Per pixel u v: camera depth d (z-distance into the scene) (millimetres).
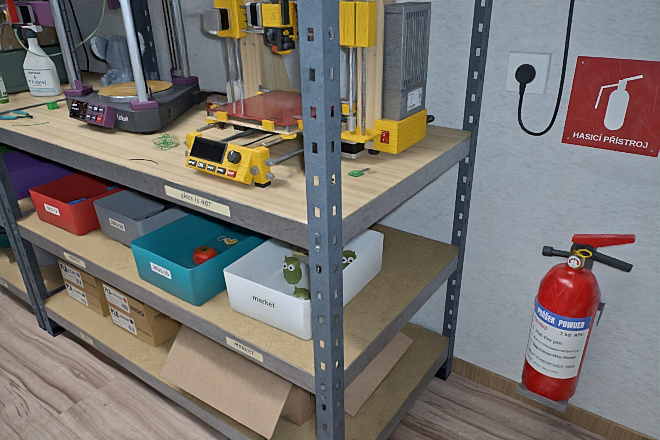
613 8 956
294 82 1475
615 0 950
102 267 1288
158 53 1783
